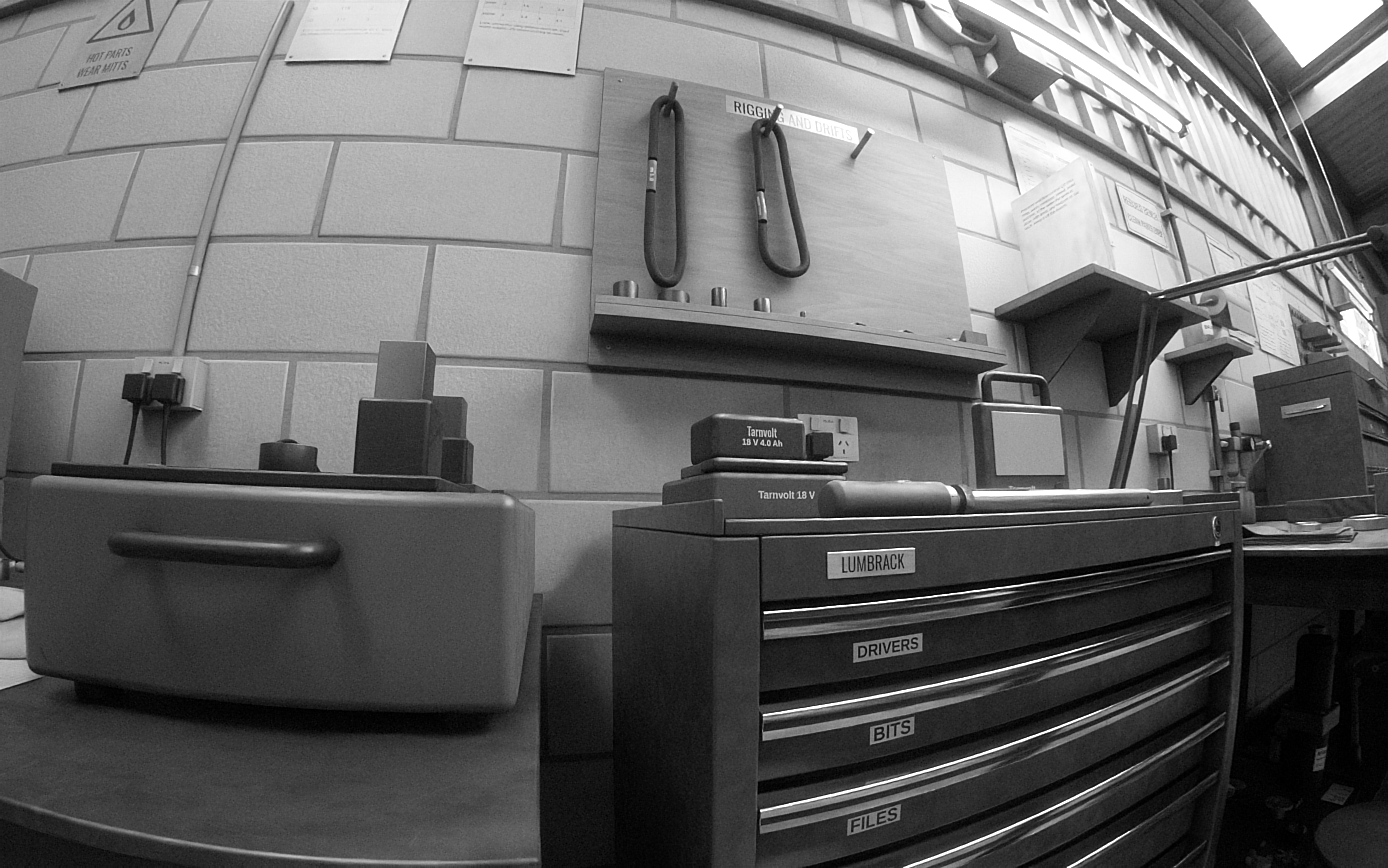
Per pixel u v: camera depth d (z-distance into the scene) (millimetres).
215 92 678
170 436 618
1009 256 1076
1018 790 370
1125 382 1068
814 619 313
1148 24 1480
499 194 791
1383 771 622
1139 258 1259
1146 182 1356
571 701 726
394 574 221
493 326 765
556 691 723
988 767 334
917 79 1089
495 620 231
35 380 554
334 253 714
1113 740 408
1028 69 1073
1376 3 1177
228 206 673
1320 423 1068
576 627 744
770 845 312
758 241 865
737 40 961
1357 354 2157
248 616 201
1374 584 348
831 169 944
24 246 557
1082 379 1094
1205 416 1265
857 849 327
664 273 825
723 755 283
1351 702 967
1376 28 1235
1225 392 1331
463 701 222
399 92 768
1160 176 1342
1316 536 464
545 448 765
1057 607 401
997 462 685
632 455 796
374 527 222
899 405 934
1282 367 1554
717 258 853
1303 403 1122
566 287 801
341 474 230
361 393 705
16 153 551
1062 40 930
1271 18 1658
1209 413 1276
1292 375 1157
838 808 301
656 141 817
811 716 303
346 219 723
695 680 323
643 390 813
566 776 709
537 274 792
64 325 577
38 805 94
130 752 148
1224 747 431
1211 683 465
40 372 558
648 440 805
